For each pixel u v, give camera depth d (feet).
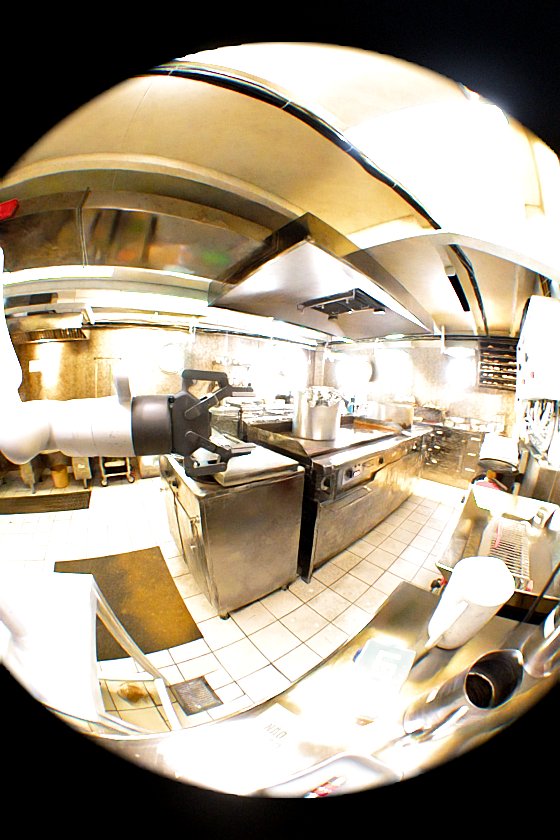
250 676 2.098
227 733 0.279
